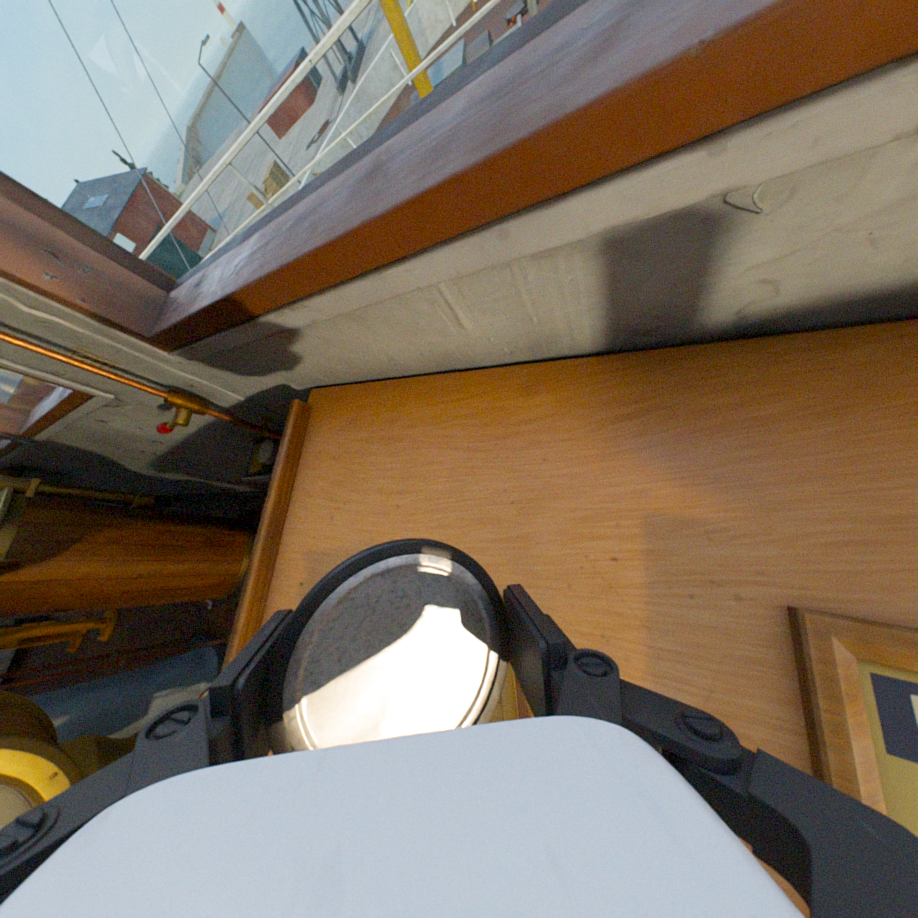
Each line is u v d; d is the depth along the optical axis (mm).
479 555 233
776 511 159
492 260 166
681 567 171
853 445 152
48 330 411
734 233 138
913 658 120
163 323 349
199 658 1684
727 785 56
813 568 147
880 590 135
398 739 54
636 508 191
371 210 163
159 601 1517
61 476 1781
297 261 200
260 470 762
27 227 297
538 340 238
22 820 54
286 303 247
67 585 1211
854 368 161
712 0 90
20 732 377
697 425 188
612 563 188
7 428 941
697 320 189
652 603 173
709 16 89
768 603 150
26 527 1146
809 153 102
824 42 83
